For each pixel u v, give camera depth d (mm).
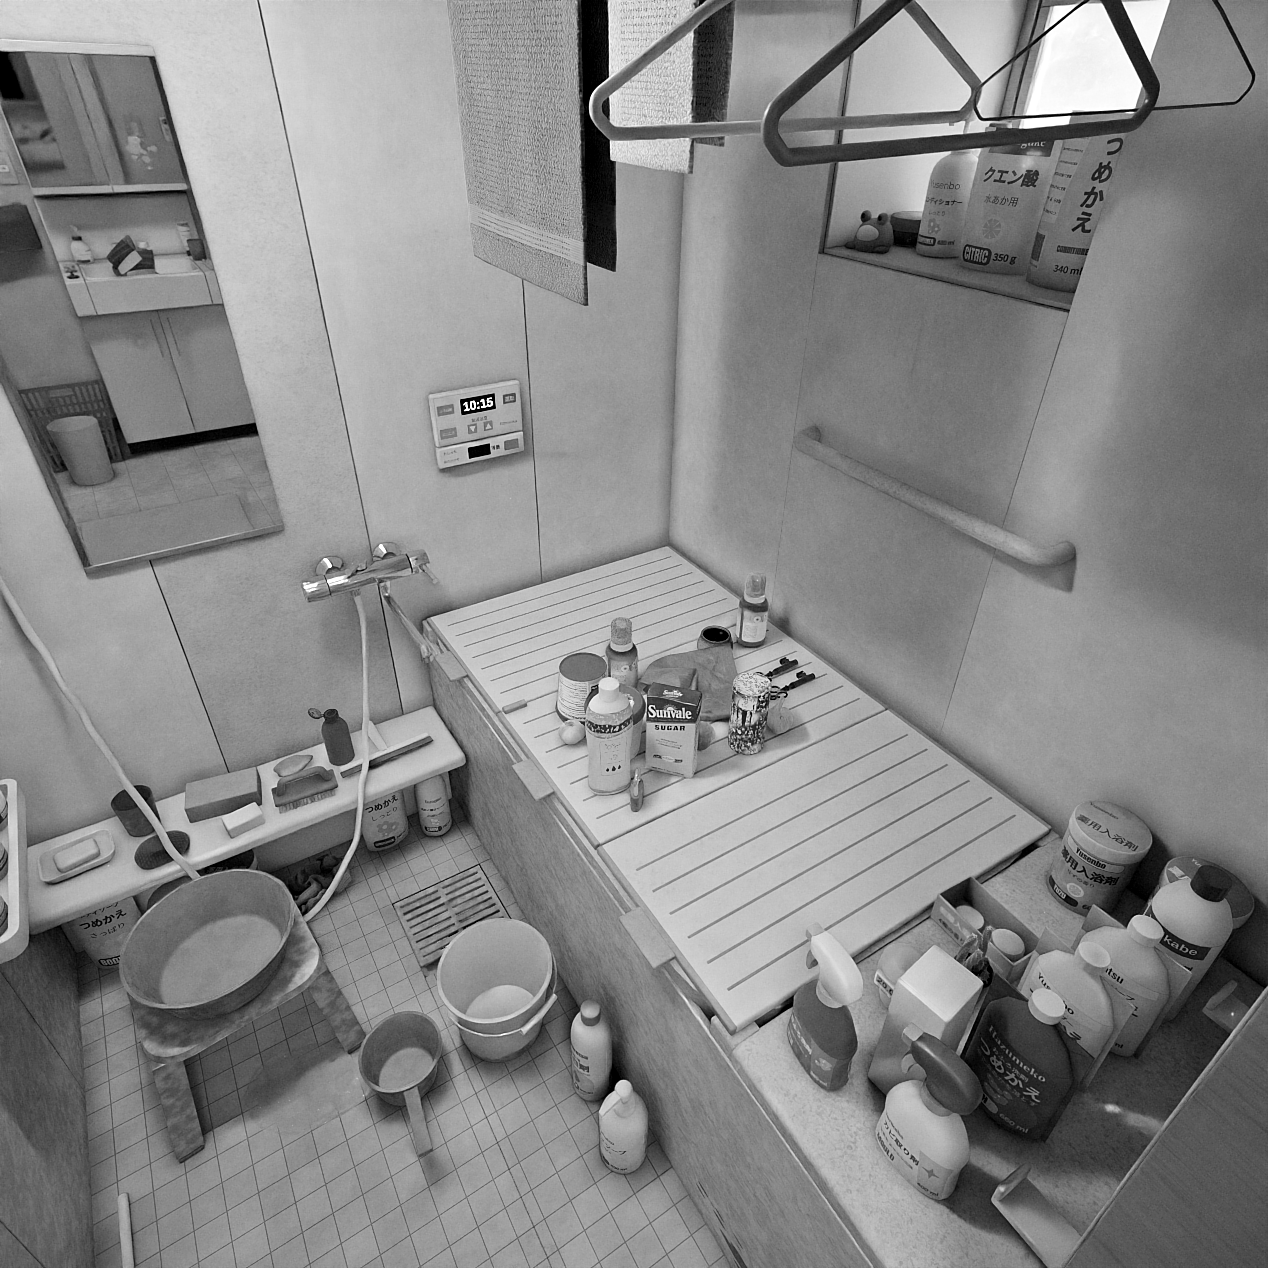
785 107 437
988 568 1381
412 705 2050
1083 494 1205
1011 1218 903
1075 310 1140
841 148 472
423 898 1972
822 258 1491
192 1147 1503
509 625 1898
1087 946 996
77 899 1595
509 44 970
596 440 1955
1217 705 1136
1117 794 1305
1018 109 1532
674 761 1479
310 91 1341
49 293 1287
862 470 1470
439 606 1948
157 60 1230
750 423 1798
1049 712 1364
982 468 1335
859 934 1236
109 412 1402
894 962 1112
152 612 1605
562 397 1850
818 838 1385
